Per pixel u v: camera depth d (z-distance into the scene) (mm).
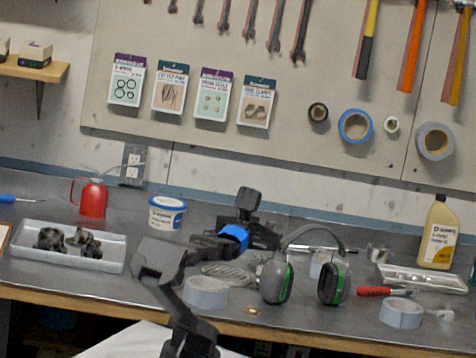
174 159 3184
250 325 2511
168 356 2121
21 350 3232
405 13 3081
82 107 3104
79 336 3084
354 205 3251
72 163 3170
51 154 3160
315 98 3133
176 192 3206
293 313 2612
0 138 3138
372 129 3130
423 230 3280
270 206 3233
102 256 2728
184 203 3114
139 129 3128
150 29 3054
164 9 3042
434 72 3131
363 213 3259
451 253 3189
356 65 3113
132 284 2598
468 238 3296
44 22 3057
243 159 3195
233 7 3051
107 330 3167
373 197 3248
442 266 3192
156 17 3046
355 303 2767
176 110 3087
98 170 3072
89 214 3059
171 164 3187
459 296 2981
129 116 3117
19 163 3157
